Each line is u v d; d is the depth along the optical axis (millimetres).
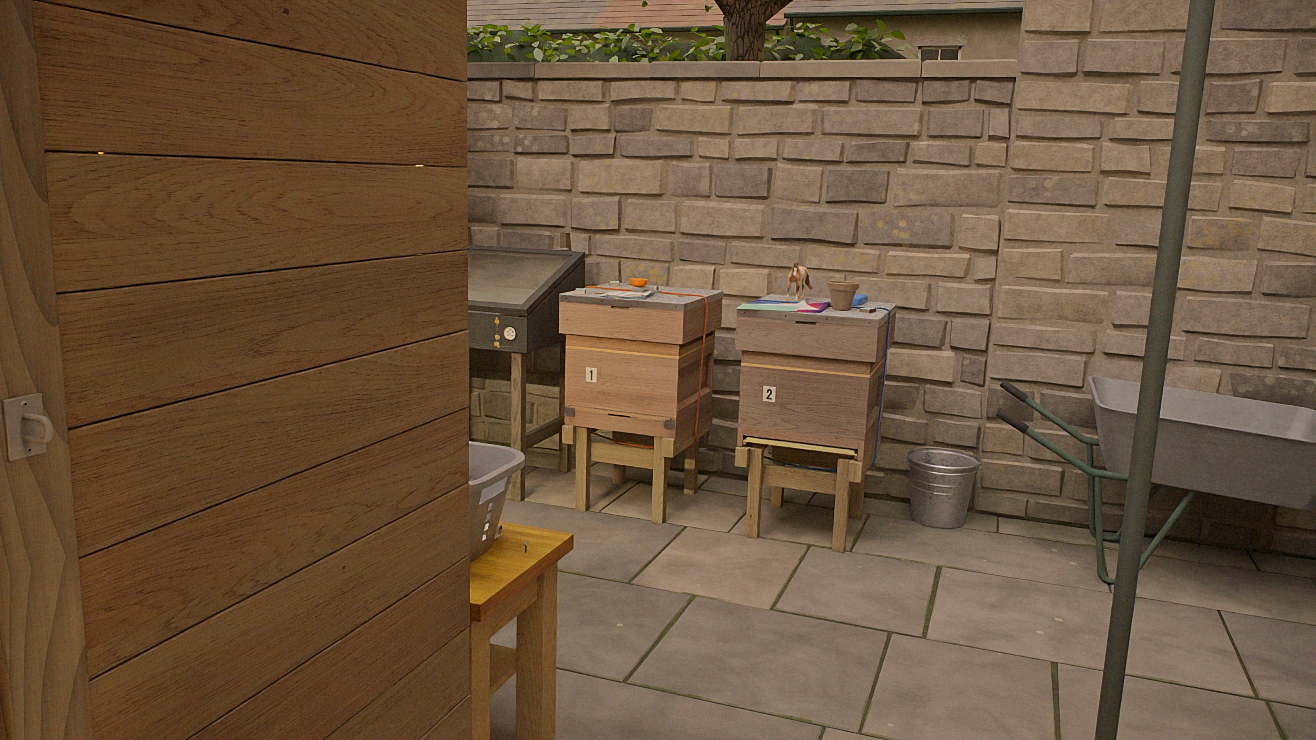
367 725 1316
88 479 873
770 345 3485
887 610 3092
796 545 3616
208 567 1019
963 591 3257
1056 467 3908
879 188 3978
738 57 5091
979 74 3768
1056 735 2425
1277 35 3419
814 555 3526
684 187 4260
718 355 4323
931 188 3912
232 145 996
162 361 939
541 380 4670
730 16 5065
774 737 2365
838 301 3515
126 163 881
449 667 1505
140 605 941
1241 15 3442
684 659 2734
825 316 3399
